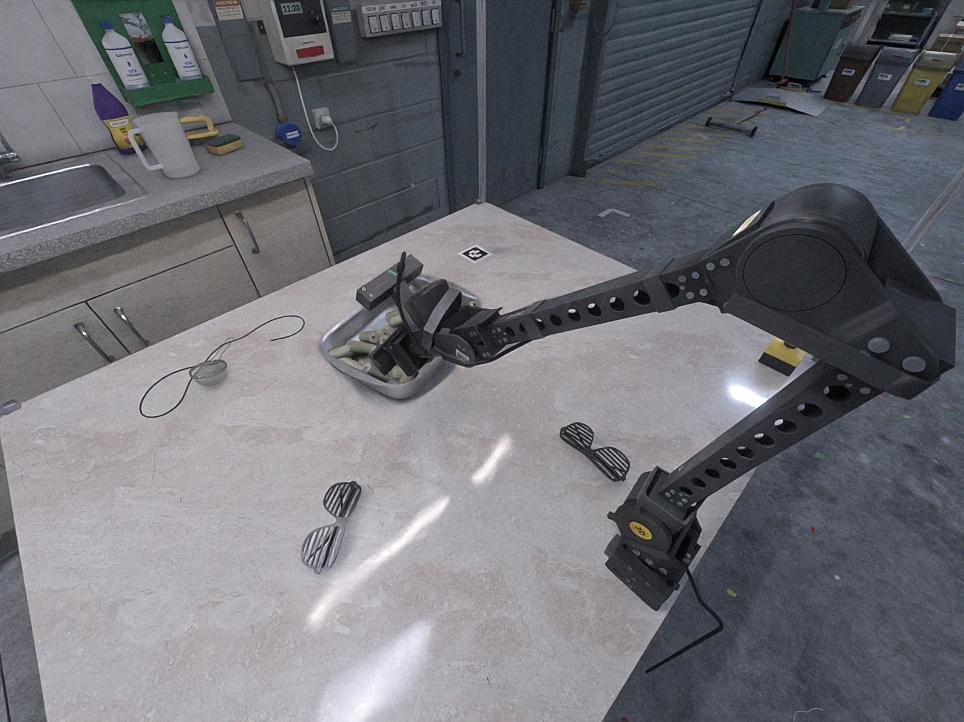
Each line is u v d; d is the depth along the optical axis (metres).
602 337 1.019
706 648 1.148
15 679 1.107
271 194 1.308
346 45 1.748
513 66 2.497
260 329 1.046
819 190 0.276
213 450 0.797
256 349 0.995
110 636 0.584
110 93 1.265
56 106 1.260
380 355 0.694
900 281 0.290
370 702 0.532
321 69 1.742
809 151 3.831
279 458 0.784
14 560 1.321
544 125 2.945
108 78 1.309
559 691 0.539
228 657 0.566
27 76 1.193
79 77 1.264
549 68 2.705
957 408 1.729
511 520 0.698
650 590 0.579
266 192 1.294
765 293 0.279
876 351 0.254
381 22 1.775
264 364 0.959
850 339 0.262
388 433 0.823
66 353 1.127
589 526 0.690
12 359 1.052
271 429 0.831
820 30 5.112
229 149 1.359
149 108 1.411
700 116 4.607
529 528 0.688
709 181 3.366
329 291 1.158
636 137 3.848
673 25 3.416
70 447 0.803
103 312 1.142
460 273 1.218
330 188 2.029
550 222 2.889
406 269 0.670
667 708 1.059
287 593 0.621
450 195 2.608
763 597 1.236
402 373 0.890
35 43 1.174
